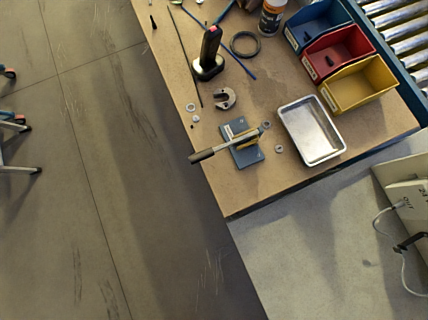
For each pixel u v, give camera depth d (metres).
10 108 1.583
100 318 1.263
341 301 0.534
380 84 0.587
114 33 1.736
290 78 0.625
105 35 1.731
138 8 0.685
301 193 0.598
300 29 0.660
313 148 0.573
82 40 1.721
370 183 0.604
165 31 0.663
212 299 1.289
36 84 1.629
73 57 1.684
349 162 1.320
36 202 1.422
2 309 1.268
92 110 1.577
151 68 1.658
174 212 1.409
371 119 0.595
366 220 0.580
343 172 0.611
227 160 0.568
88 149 1.508
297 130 0.584
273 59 0.640
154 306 1.280
